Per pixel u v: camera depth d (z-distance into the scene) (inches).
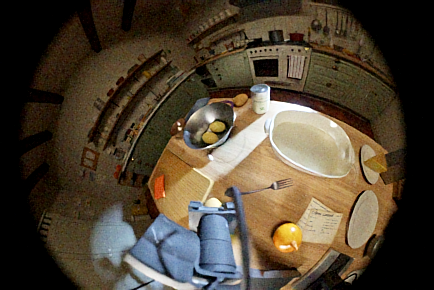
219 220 4.56
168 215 11.27
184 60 55.21
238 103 14.11
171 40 34.95
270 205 6.93
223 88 74.57
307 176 5.87
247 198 8.55
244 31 24.02
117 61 18.36
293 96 37.12
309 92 26.93
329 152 4.64
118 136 40.37
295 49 13.29
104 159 34.70
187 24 25.30
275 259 3.08
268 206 6.99
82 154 18.17
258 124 11.77
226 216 5.05
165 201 12.90
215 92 82.02
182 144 18.58
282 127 9.37
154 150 52.15
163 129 52.77
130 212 46.96
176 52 45.46
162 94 57.87
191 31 32.55
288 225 4.06
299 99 34.16
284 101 39.71
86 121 17.85
